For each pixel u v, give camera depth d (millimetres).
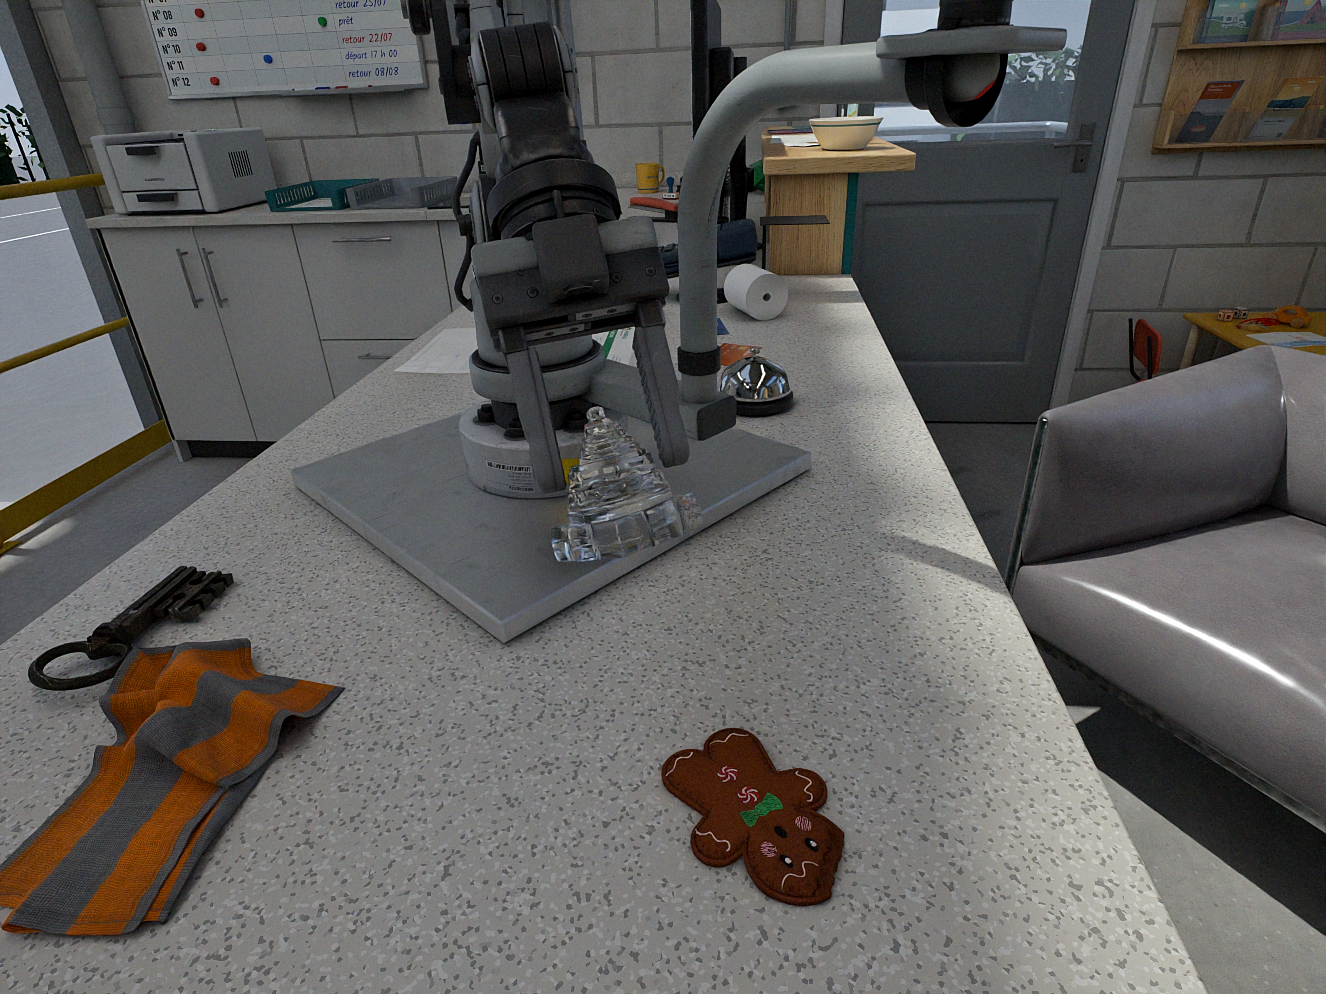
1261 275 2668
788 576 534
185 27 2695
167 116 2858
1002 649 457
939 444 2878
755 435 708
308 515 641
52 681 440
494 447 600
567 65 334
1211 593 1212
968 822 352
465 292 2550
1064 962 295
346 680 455
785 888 321
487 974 299
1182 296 2729
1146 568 1293
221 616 518
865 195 2700
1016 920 310
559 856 344
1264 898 1260
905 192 2681
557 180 309
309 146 2847
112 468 2880
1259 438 1385
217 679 408
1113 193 2591
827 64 367
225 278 2628
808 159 1276
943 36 297
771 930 310
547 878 335
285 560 579
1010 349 2892
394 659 471
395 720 424
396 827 361
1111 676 1284
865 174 2669
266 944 313
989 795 364
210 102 2817
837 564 545
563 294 308
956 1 306
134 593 547
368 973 301
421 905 326
